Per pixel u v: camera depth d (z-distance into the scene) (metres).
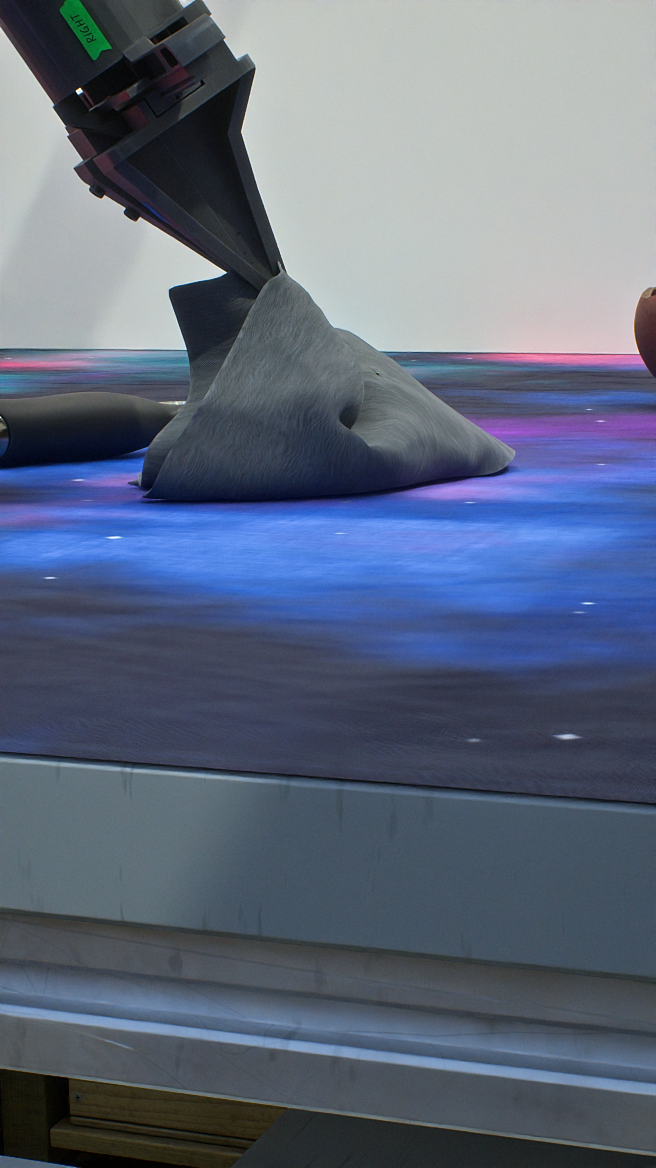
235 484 0.763
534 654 0.509
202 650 0.520
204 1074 0.436
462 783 0.399
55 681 0.489
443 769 0.409
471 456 0.814
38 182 1.548
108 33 0.764
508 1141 0.966
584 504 0.751
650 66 1.388
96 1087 1.991
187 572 0.628
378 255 1.470
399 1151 0.958
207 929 0.419
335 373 0.775
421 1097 0.420
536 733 0.435
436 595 0.586
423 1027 0.427
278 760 0.418
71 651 0.521
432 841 0.400
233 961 0.429
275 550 0.664
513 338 1.447
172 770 0.417
